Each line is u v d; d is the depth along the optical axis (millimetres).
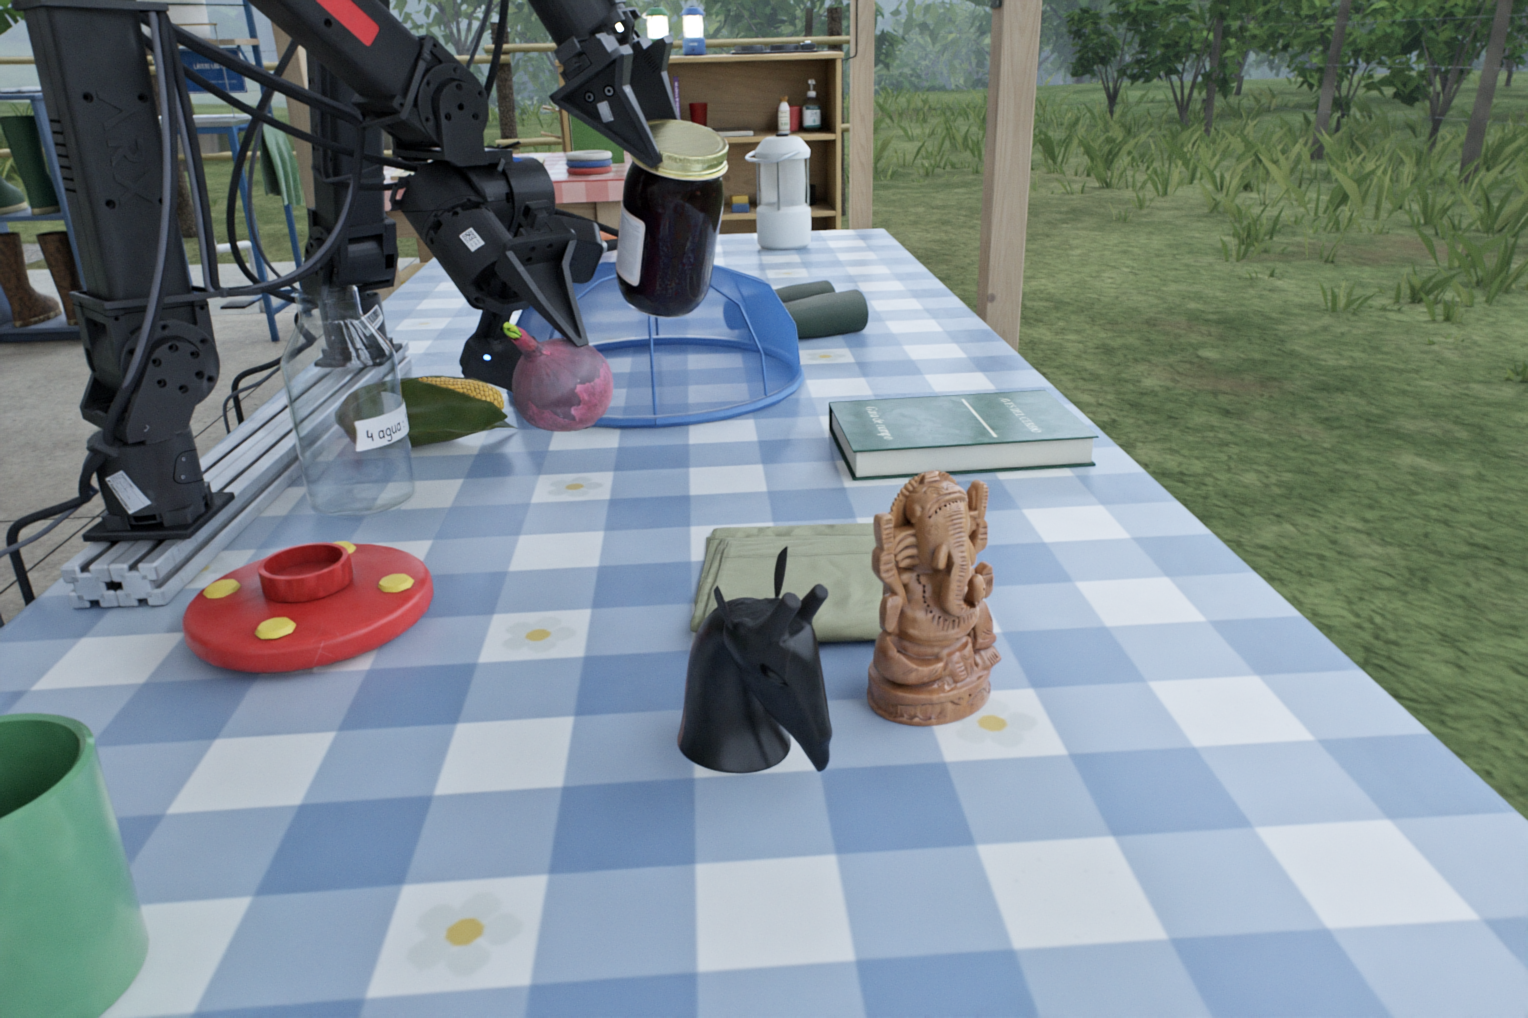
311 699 603
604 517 824
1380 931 430
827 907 448
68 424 3519
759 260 1770
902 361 1198
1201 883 456
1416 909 441
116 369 699
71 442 3354
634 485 882
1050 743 547
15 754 425
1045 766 530
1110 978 412
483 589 719
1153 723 561
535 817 505
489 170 867
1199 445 3163
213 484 823
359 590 663
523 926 443
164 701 605
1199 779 519
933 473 545
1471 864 463
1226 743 544
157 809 519
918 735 556
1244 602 676
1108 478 869
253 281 980
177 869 481
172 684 621
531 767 540
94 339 721
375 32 766
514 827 499
